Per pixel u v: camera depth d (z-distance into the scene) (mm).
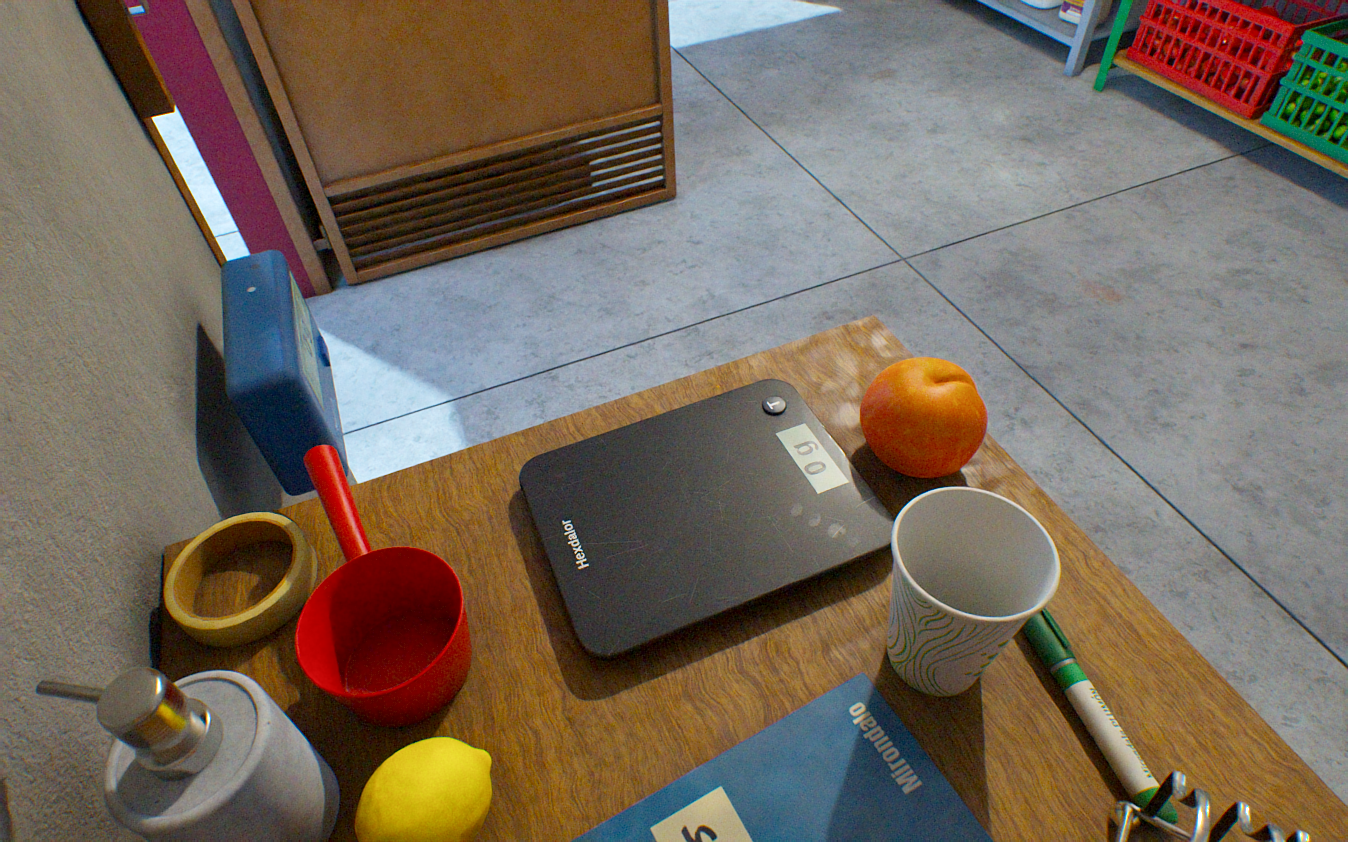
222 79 1778
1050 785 427
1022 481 565
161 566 568
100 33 817
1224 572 1450
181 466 668
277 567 556
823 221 2298
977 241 2185
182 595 527
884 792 419
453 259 2285
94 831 395
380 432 1830
